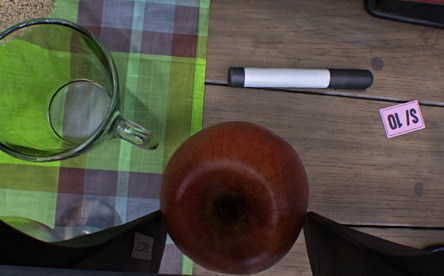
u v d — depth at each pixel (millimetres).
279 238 112
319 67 297
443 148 302
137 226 109
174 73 283
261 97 289
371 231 287
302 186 122
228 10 294
